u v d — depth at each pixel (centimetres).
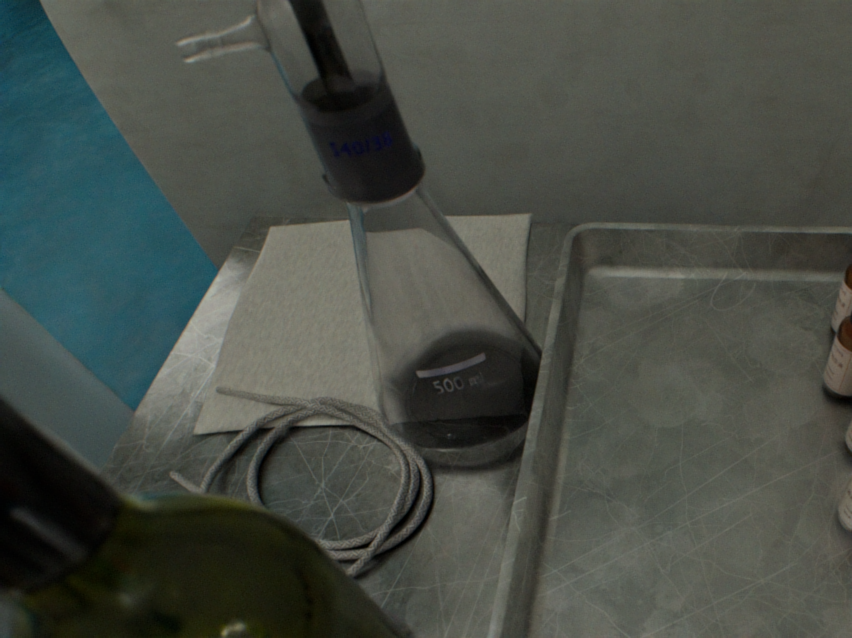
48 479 11.5
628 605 36.6
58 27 58.8
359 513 40.4
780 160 71.1
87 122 205.6
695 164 71.6
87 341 152.9
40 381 82.8
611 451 42.3
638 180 73.3
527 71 63.5
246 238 54.7
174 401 45.3
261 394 44.6
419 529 39.8
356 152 28.3
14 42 245.9
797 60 62.5
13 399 68.7
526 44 61.5
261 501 40.9
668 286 50.6
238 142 69.9
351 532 39.7
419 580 38.0
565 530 39.2
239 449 43.1
